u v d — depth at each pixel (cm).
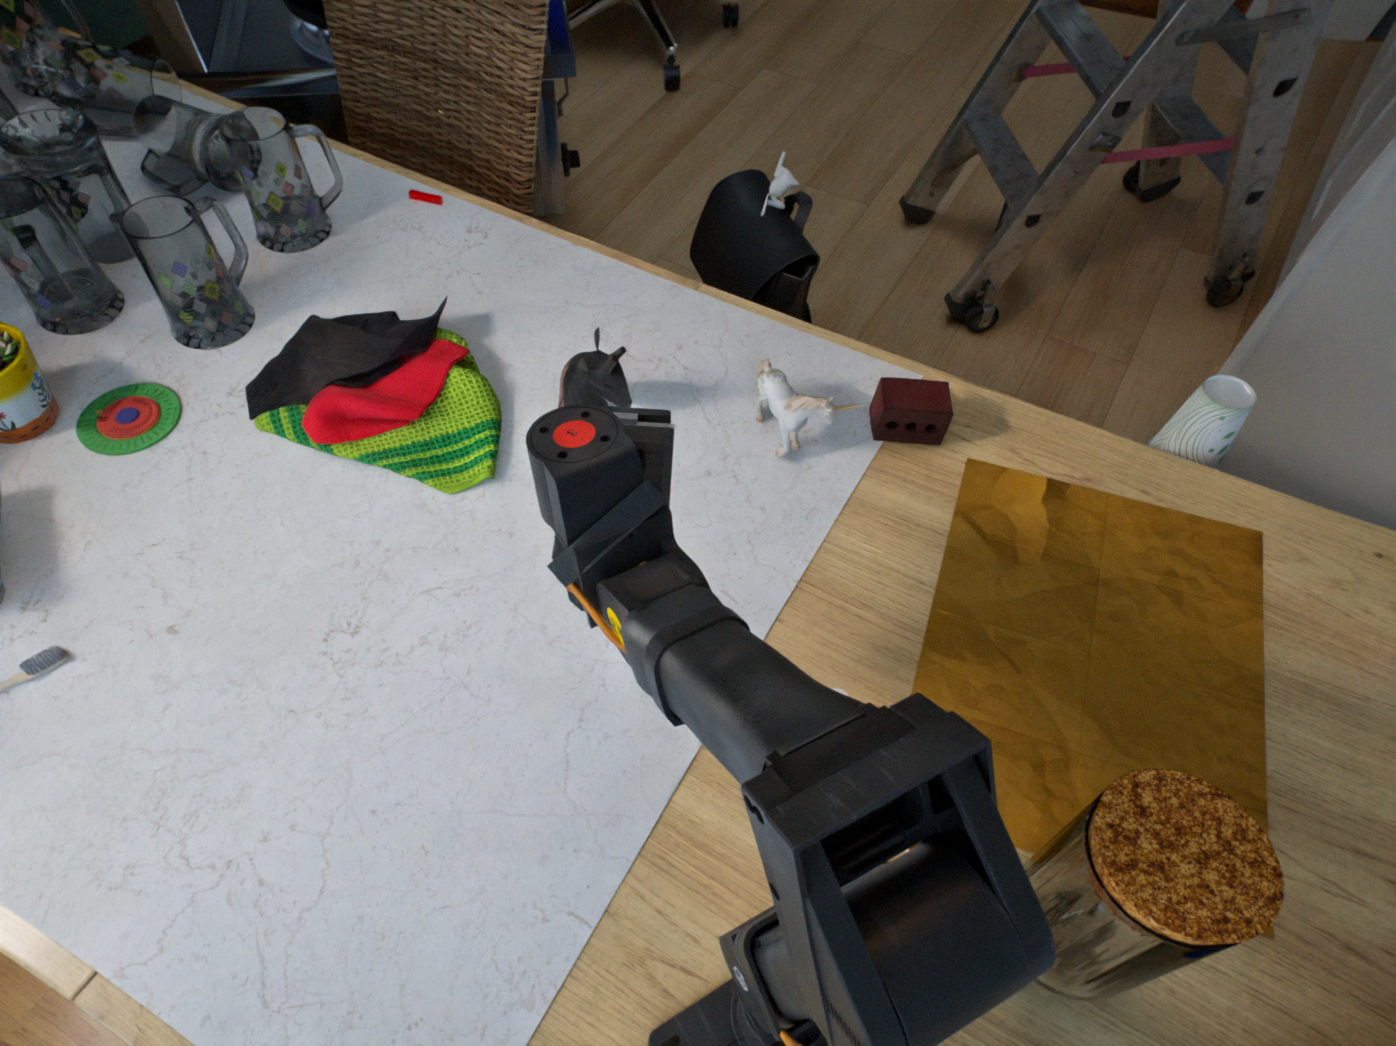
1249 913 52.6
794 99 283.5
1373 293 151.2
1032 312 227.2
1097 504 98.1
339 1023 69.2
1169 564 93.7
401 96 157.4
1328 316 159.3
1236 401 100.9
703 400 106.9
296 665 86.4
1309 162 261.8
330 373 104.6
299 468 100.4
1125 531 96.1
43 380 101.2
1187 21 172.9
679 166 263.1
